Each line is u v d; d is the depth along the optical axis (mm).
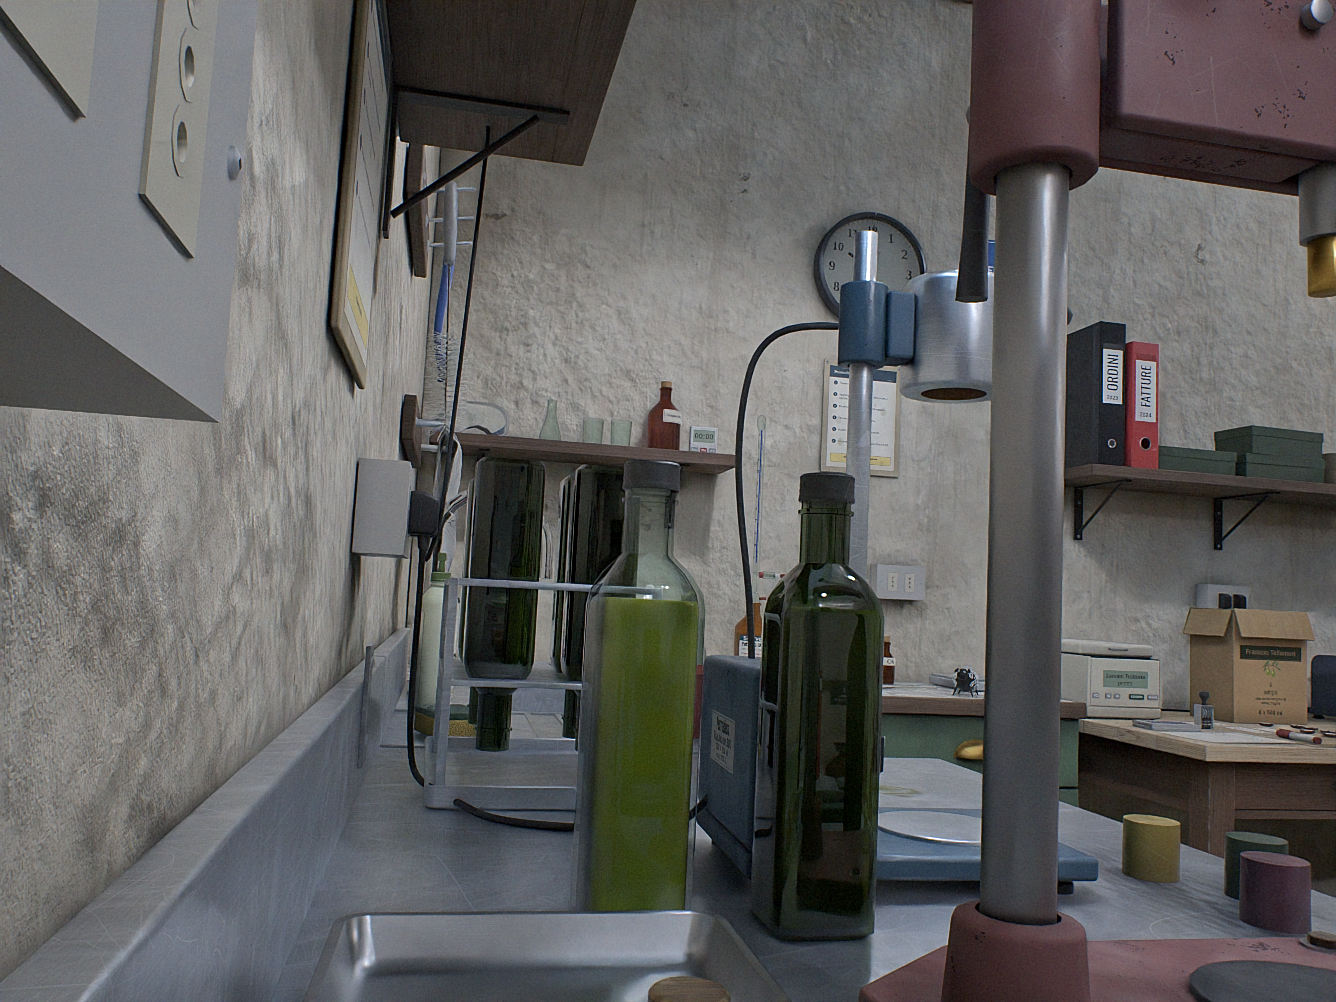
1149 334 2880
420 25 879
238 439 418
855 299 759
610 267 2574
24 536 215
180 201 140
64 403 164
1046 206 436
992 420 444
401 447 1659
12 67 89
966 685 2277
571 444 2335
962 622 2695
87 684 260
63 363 132
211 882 306
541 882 655
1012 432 431
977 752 2208
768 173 2681
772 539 2607
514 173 2542
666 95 2639
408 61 940
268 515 499
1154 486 2694
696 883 671
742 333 2632
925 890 682
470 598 2441
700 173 2642
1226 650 2547
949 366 744
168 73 131
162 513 316
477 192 2520
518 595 2464
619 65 2619
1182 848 850
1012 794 416
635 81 2625
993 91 440
